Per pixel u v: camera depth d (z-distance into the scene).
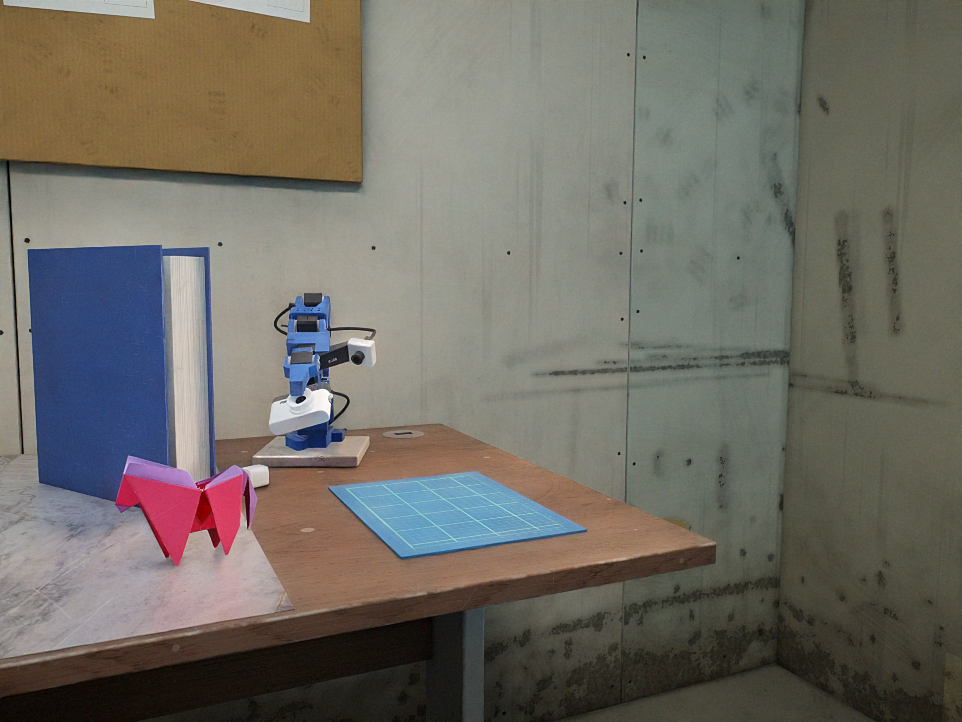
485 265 1.634
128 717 1.214
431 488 1.051
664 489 1.889
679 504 1.913
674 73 1.793
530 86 1.641
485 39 1.589
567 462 1.763
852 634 1.875
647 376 1.837
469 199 1.605
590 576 0.779
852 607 1.872
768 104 1.919
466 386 1.640
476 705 1.314
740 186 1.905
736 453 1.976
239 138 1.377
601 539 0.853
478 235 1.621
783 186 1.963
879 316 1.778
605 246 1.755
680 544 0.838
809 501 1.978
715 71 1.842
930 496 1.682
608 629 1.854
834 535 1.912
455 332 1.619
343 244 1.503
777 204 1.960
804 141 1.953
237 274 1.425
